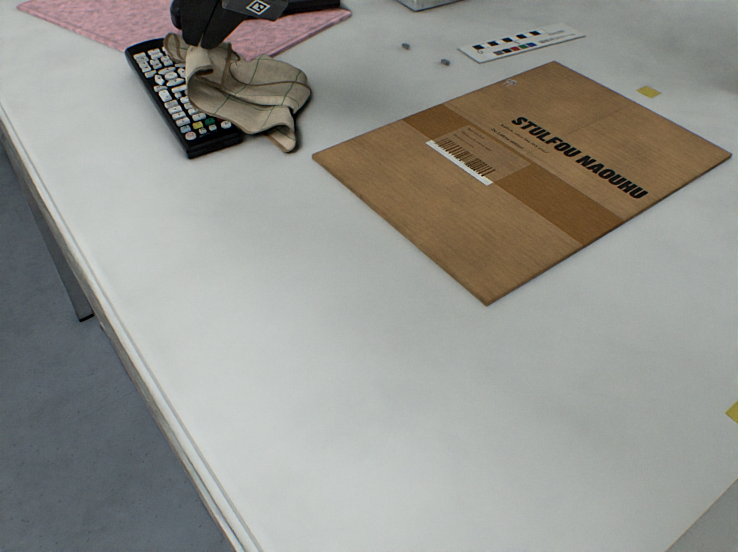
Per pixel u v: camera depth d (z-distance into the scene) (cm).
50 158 56.0
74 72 67.9
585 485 33.4
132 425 117.6
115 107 62.1
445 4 79.1
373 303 43.1
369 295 43.6
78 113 61.5
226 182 52.9
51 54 71.4
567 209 49.3
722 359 39.2
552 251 45.9
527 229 47.6
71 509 105.5
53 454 113.0
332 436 35.9
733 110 60.9
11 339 132.5
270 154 55.7
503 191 50.9
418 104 61.4
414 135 56.8
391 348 40.3
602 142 55.9
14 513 104.7
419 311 42.5
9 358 128.9
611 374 38.6
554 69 65.7
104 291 44.5
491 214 48.9
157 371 39.3
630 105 60.5
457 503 32.9
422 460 34.8
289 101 58.6
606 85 64.2
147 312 42.7
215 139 55.2
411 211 49.2
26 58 71.0
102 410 120.0
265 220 49.3
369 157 54.4
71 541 101.4
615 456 34.6
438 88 63.6
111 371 126.6
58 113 61.7
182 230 48.6
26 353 129.8
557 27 73.7
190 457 36.3
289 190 52.0
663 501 32.6
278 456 35.0
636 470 34.0
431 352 40.1
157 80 60.7
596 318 41.9
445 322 41.8
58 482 109.1
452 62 67.6
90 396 122.2
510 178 52.1
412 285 44.2
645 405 36.9
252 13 46.2
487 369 39.1
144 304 43.2
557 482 33.6
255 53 68.8
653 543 31.0
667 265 45.3
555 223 48.1
